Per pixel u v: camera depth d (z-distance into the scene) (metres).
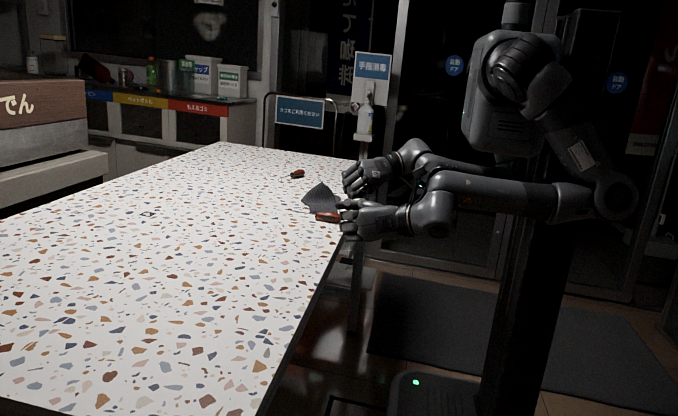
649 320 2.701
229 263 0.949
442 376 1.577
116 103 2.686
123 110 2.695
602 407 1.922
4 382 0.571
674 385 2.106
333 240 1.128
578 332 2.476
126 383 0.590
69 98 1.498
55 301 0.752
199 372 0.624
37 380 0.580
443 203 0.896
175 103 2.609
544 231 1.100
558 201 0.897
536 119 0.911
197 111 2.594
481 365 2.101
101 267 0.877
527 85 0.871
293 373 1.926
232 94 2.808
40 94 1.382
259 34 2.909
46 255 0.901
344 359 2.051
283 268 0.952
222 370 0.633
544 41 0.865
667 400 2.001
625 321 2.641
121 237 1.017
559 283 1.126
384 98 2.640
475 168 1.233
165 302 0.783
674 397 2.023
